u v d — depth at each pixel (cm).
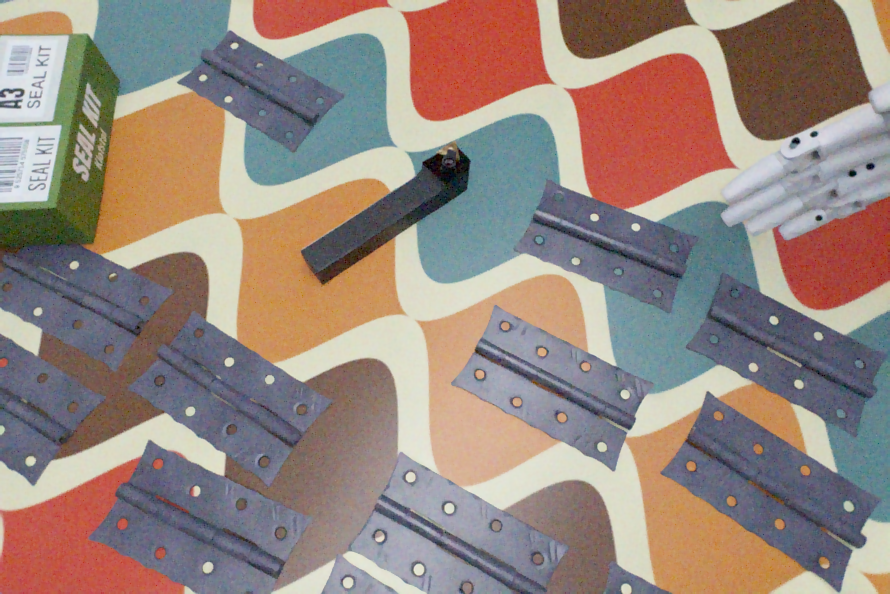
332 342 38.1
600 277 39.6
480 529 34.2
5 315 38.6
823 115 44.3
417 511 34.5
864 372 37.6
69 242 39.9
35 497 34.8
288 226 40.9
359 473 35.4
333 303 39.0
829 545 34.1
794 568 33.8
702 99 44.8
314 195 41.8
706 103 44.6
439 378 37.3
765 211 34.7
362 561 33.7
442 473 35.4
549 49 46.3
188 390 36.9
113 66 45.4
